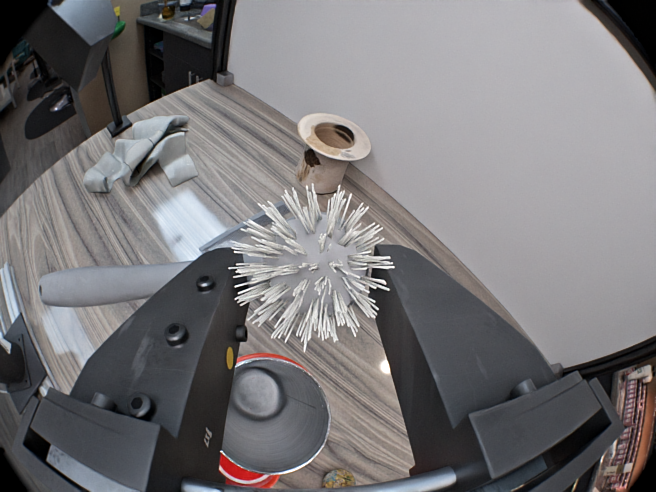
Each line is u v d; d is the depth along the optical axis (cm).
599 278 32.1
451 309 6.6
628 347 29.6
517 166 34.9
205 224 42.0
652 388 48.7
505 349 5.2
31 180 100.7
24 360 17.2
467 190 44.8
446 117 38.2
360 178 57.8
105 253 33.7
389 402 37.9
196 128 51.0
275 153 53.8
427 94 37.4
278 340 37.6
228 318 7.4
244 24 45.3
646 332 24.0
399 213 56.6
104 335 28.7
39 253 27.7
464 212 48.3
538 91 24.3
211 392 5.4
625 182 20.1
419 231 56.1
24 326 19.6
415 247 53.7
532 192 35.6
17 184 92.9
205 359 5.3
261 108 60.1
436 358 5.2
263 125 57.1
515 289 49.9
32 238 27.7
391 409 37.4
